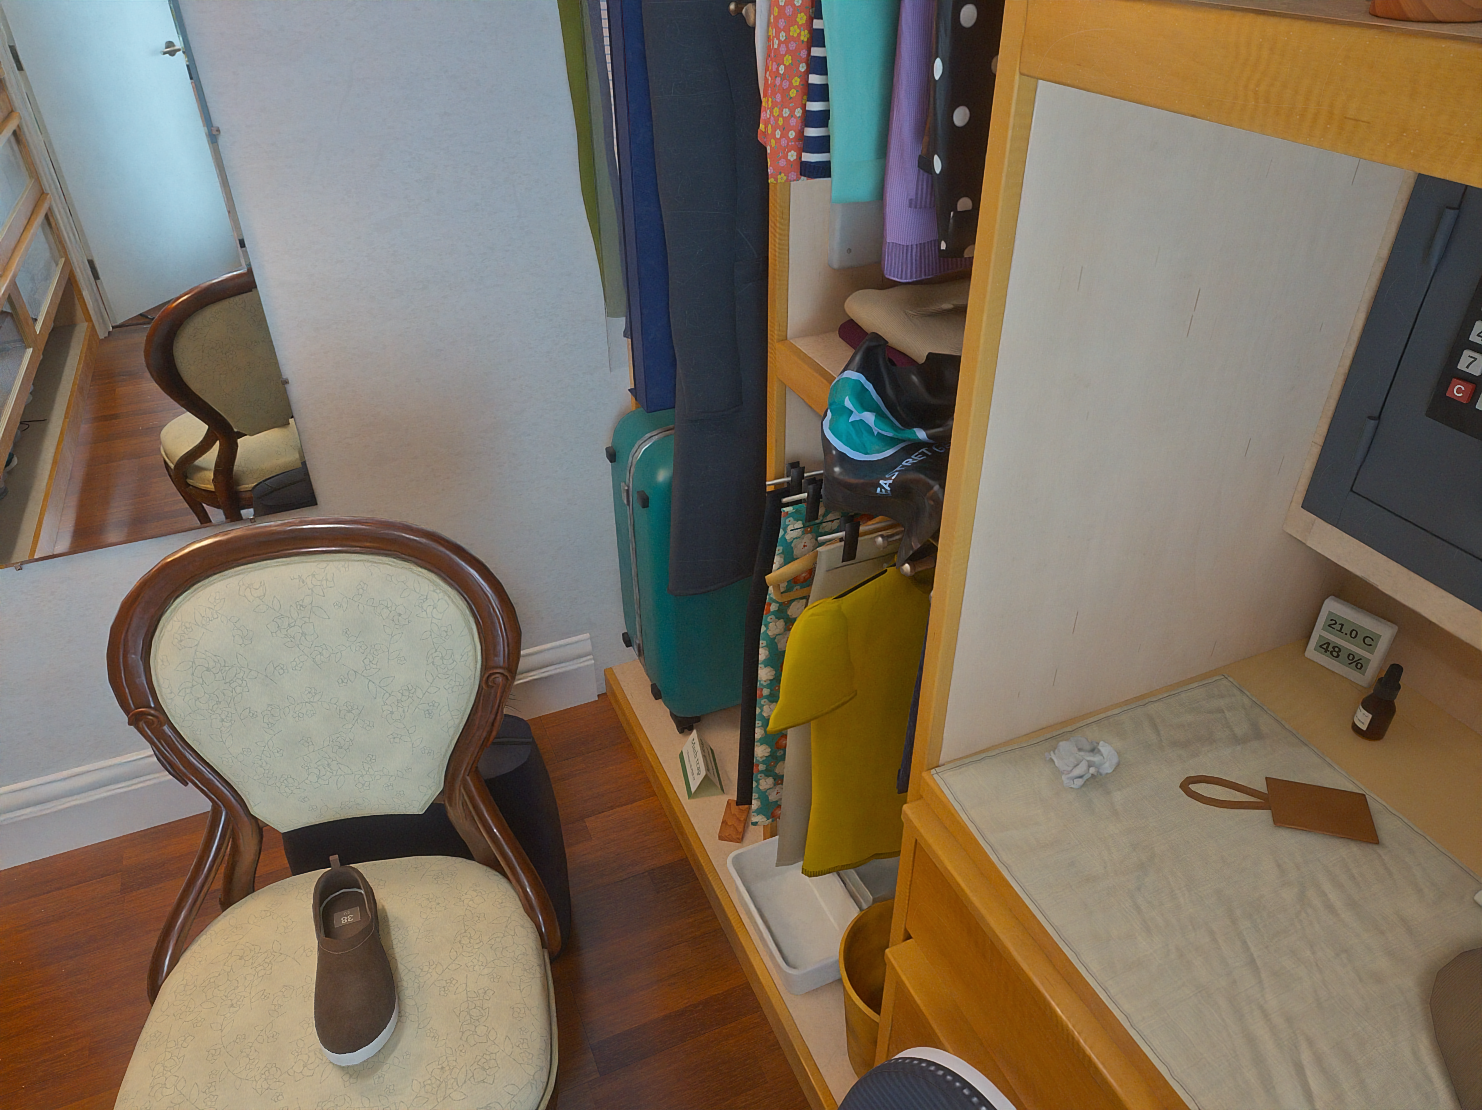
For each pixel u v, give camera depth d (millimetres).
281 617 1325
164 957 1355
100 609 1859
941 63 771
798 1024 1665
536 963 1361
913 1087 705
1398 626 1068
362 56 1579
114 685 1328
